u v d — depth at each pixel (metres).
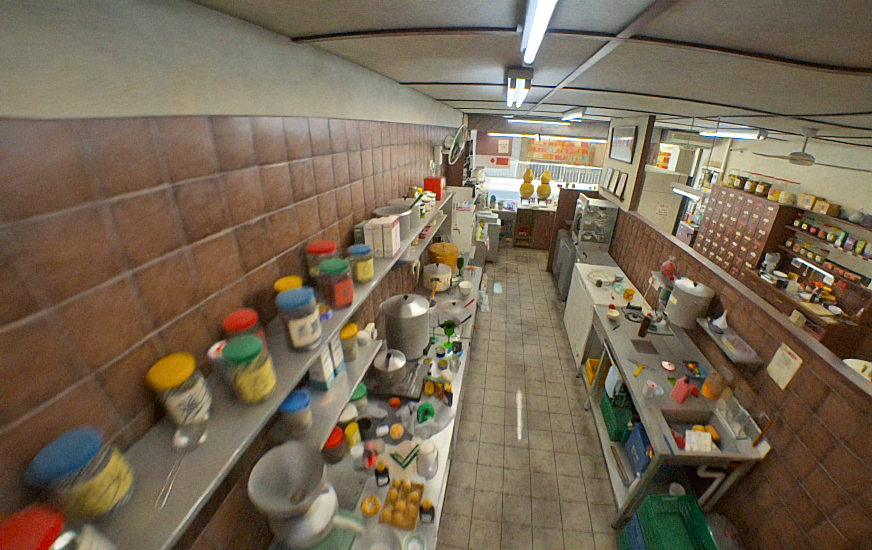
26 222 0.387
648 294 2.963
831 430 1.060
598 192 4.811
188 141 0.668
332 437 1.373
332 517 0.932
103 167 0.491
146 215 0.592
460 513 1.934
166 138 0.611
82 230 0.469
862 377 1.021
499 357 3.409
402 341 2.014
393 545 1.074
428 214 2.401
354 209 1.616
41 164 0.396
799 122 1.886
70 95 0.418
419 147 2.737
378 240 1.546
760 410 1.465
